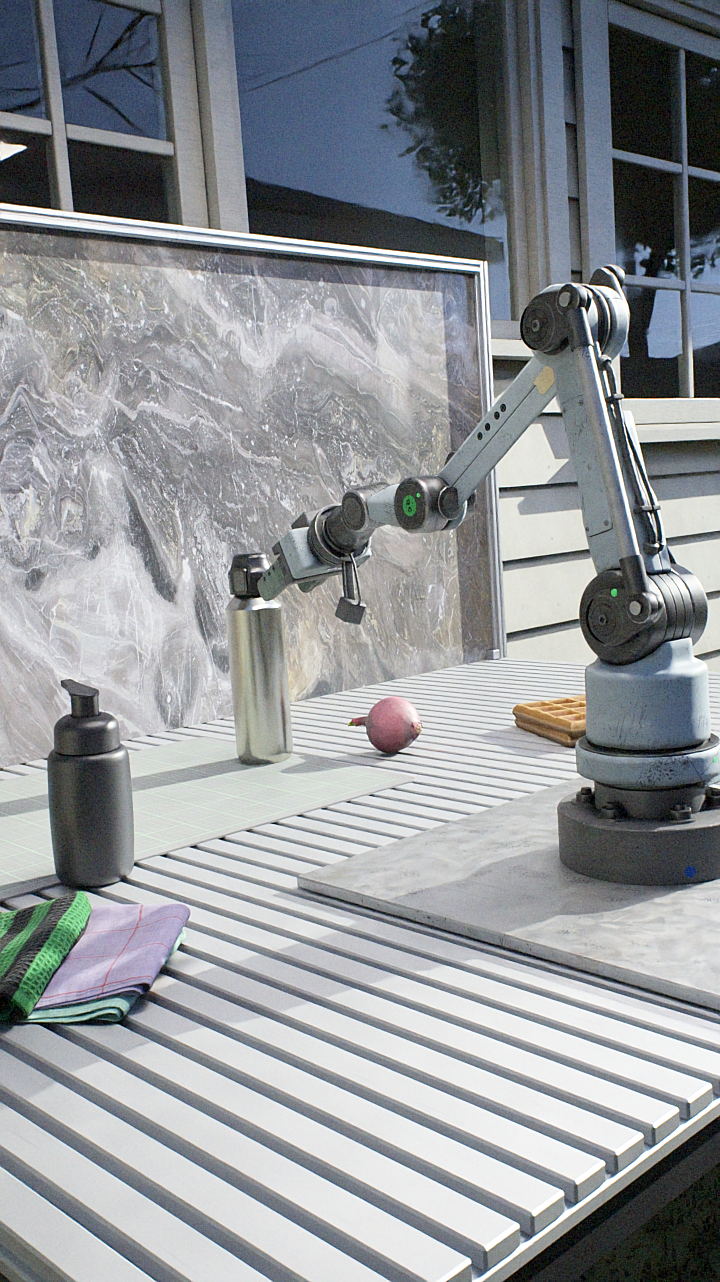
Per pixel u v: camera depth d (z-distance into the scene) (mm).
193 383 1837
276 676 1537
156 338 1789
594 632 1006
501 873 1029
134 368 1765
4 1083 741
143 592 1792
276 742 1543
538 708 1641
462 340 2246
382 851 1113
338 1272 542
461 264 2213
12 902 1080
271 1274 556
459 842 1125
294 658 1999
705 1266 1651
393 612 2153
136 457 1774
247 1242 568
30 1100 718
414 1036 768
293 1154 647
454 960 880
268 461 1943
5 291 1624
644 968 815
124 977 841
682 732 988
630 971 814
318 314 2003
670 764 979
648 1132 646
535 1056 727
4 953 876
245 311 1899
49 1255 570
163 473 1807
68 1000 832
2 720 1647
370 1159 629
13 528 1646
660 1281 1637
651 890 964
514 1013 796
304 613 2009
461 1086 698
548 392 1090
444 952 896
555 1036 751
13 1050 797
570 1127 647
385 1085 705
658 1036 743
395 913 973
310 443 2002
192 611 1854
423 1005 810
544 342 1009
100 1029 806
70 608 1710
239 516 1908
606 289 1035
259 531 1937
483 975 859
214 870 1141
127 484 1765
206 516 1864
